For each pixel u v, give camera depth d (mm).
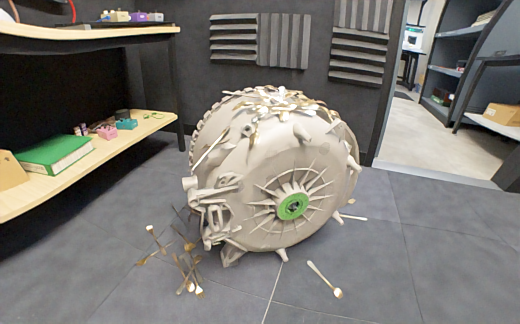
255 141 507
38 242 748
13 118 857
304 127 558
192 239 860
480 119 1693
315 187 681
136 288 642
